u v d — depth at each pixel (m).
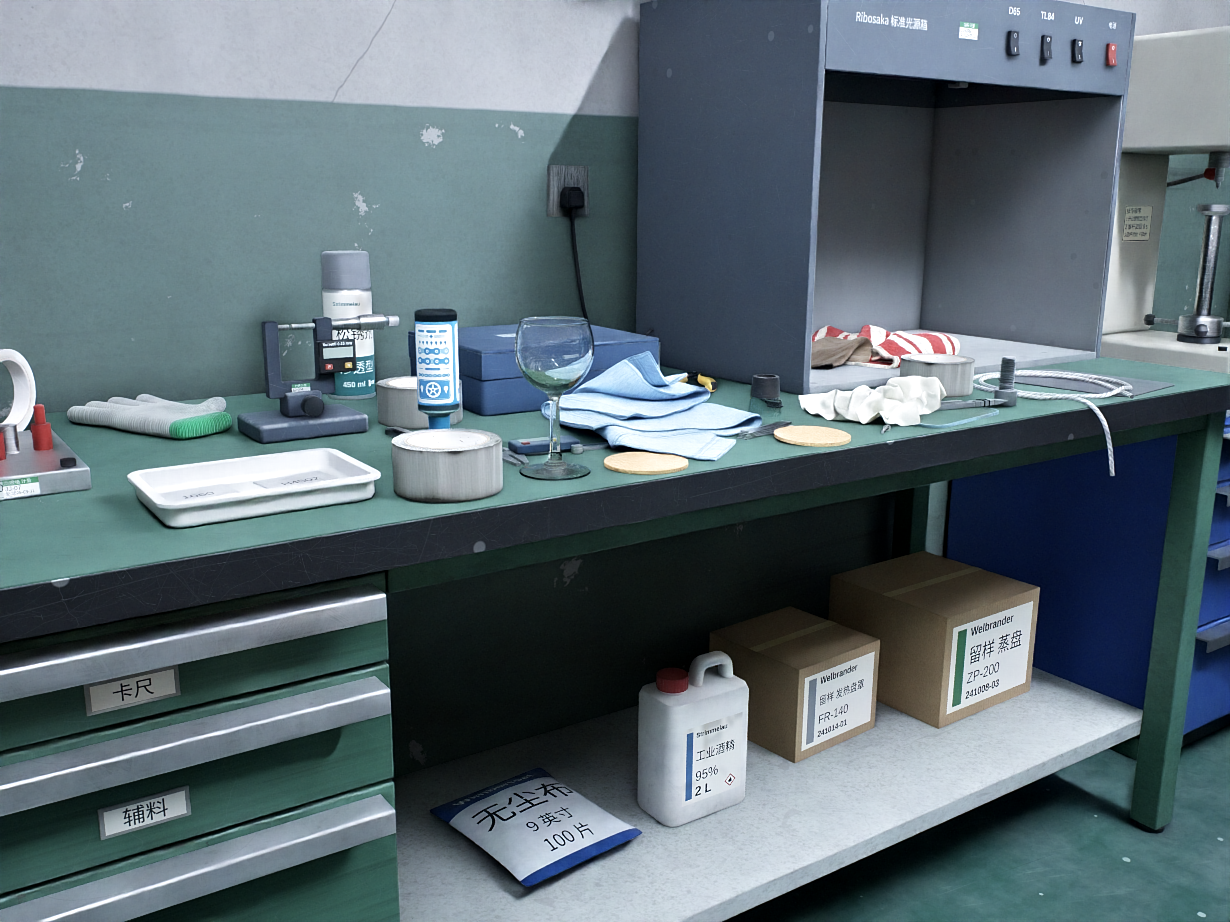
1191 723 2.184
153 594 0.880
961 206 2.182
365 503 1.045
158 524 0.976
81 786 0.881
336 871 1.063
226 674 0.964
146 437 1.316
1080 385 1.704
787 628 1.932
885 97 2.128
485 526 1.037
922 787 1.733
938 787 1.734
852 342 1.846
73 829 0.918
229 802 0.989
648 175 1.841
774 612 2.005
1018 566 2.395
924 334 1.876
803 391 1.608
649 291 1.879
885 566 2.131
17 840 0.895
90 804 0.921
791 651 1.836
